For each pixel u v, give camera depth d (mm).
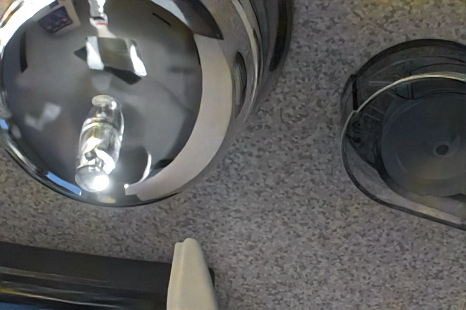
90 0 207
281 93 268
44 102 215
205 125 222
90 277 303
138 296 302
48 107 216
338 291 315
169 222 300
